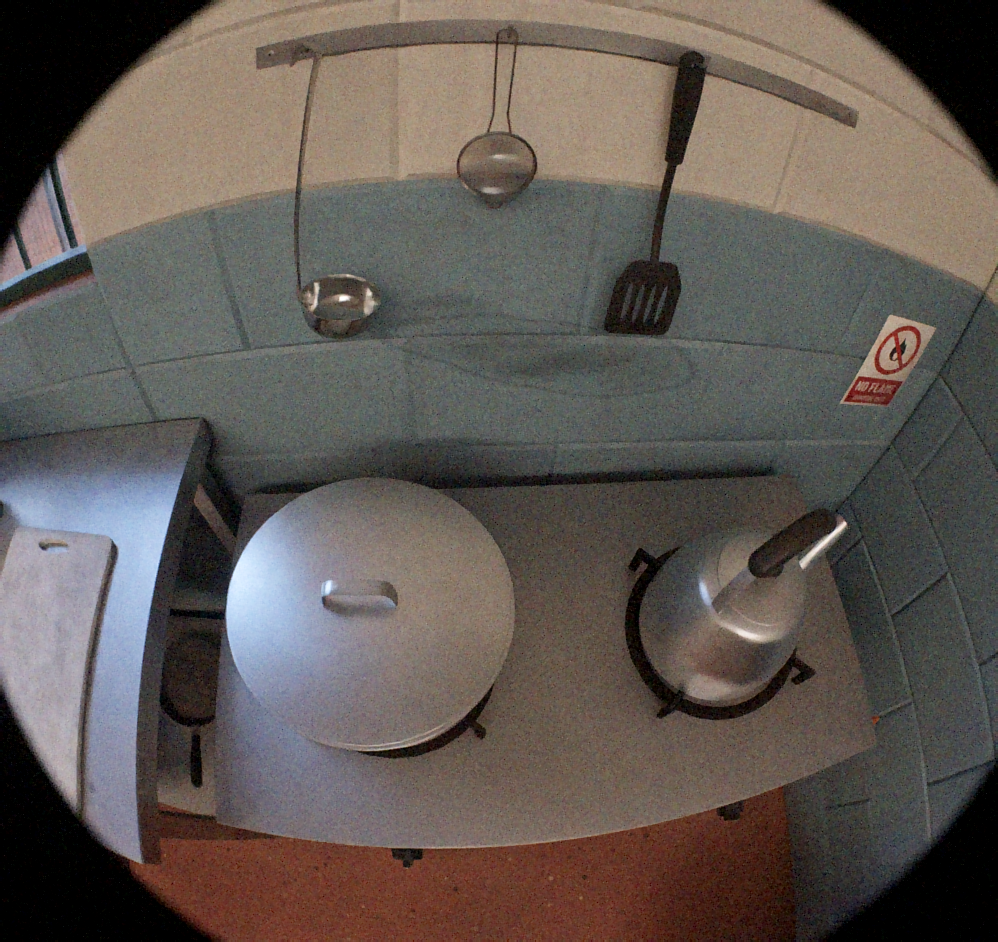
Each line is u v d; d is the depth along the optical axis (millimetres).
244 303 501
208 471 662
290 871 894
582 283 540
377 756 502
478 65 334
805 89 330
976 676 536
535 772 509
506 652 431
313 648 411
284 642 411
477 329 579
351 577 457
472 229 476
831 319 591
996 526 543
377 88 339
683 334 609
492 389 658
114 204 349
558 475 820
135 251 406
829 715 547
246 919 755
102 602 439
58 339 457
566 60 334
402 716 386
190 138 326
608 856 1011
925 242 470
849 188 426
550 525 713
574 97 366
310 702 382
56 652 374
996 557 537
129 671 399
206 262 446
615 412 715
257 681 386
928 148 350
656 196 456
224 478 742
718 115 375
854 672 585
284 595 439
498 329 582
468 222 469
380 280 511
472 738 530
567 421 721
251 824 422
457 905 903
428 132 384
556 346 611
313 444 704
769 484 785
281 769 475
